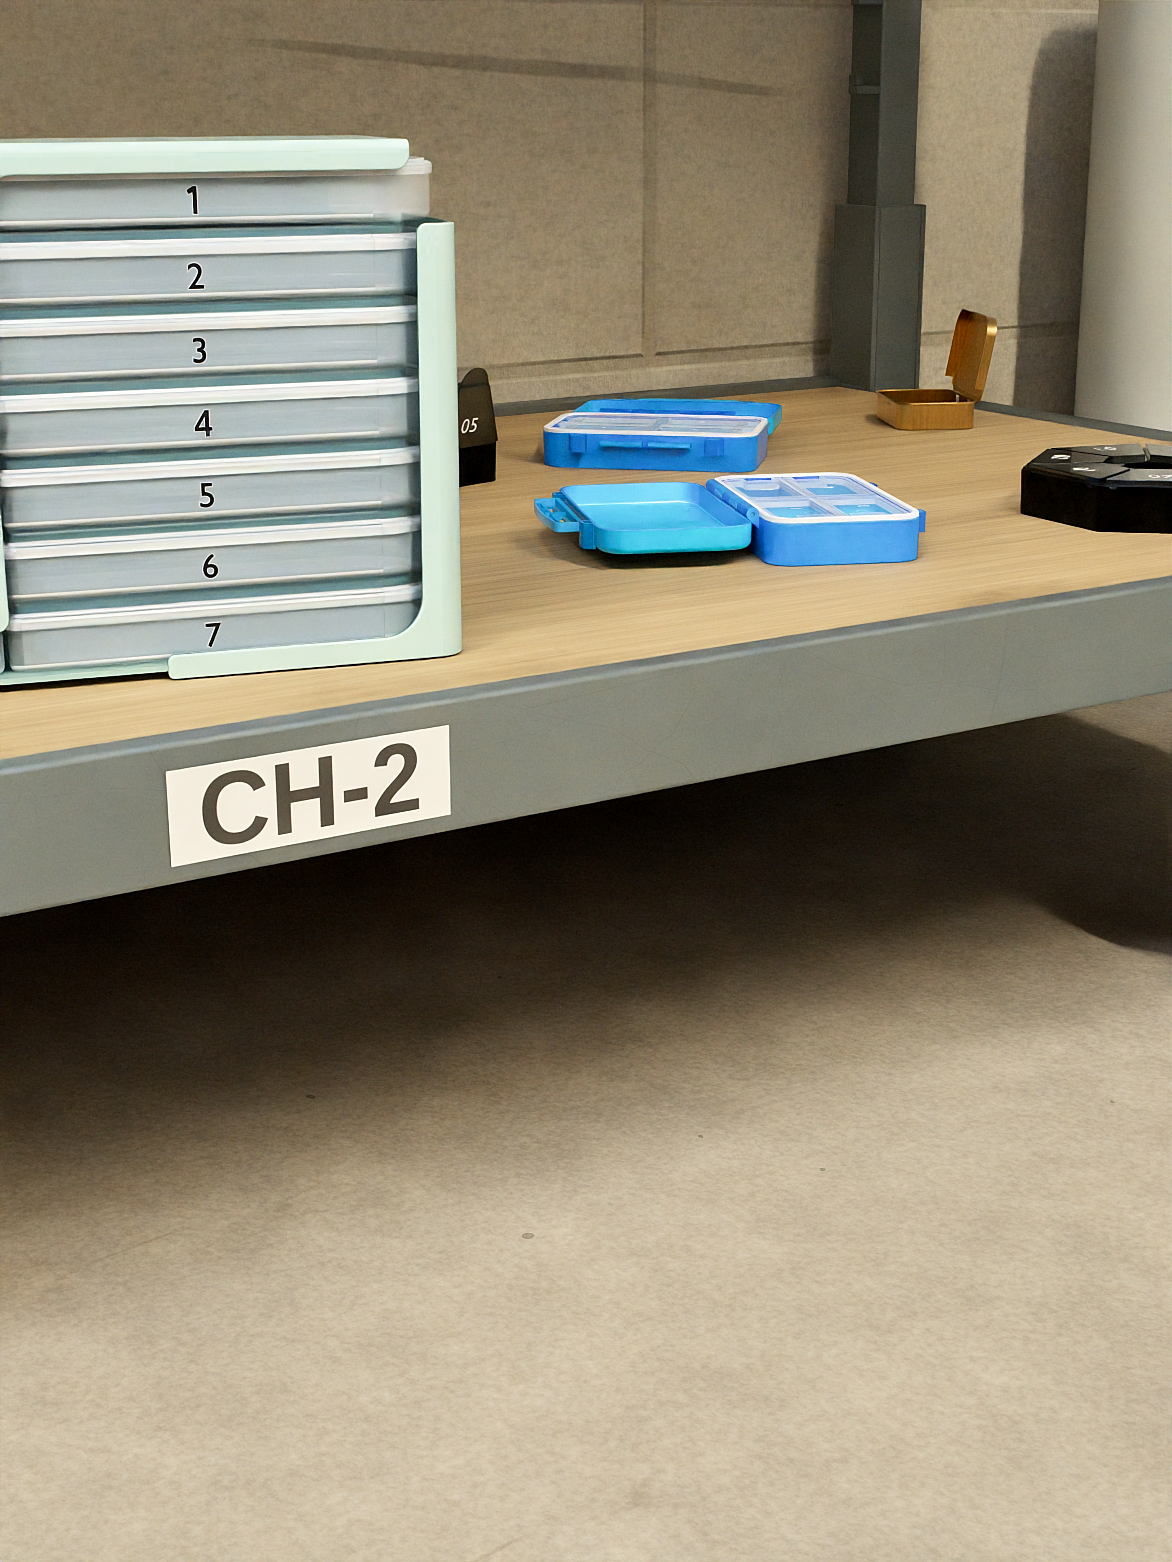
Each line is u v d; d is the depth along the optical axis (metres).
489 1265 0.751
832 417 1.296
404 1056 0.913
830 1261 0.753
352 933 1.046
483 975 0.996
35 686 0.720
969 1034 0.933
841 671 0.761
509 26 1.280
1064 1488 0.631
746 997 0.971
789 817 1.209
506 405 1.307
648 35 1.329
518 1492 0.630
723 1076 0.894
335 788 0.667
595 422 1.152
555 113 1.309
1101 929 1.048
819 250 1.432
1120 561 0.903
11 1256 0.758
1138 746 1.337
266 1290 0.736
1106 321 1.452
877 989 0.979
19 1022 0.948
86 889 0.633
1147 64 1.395
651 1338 0.707
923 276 1.482
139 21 1.168
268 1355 0.698
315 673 0.735
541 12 1.289
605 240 1.348
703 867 1.132
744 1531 0.613
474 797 0.695
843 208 1.401
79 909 1.078
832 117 1.413
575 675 0.707
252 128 1.215
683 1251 0.760
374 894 1.096
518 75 1.291
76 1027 0.942
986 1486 0.632
